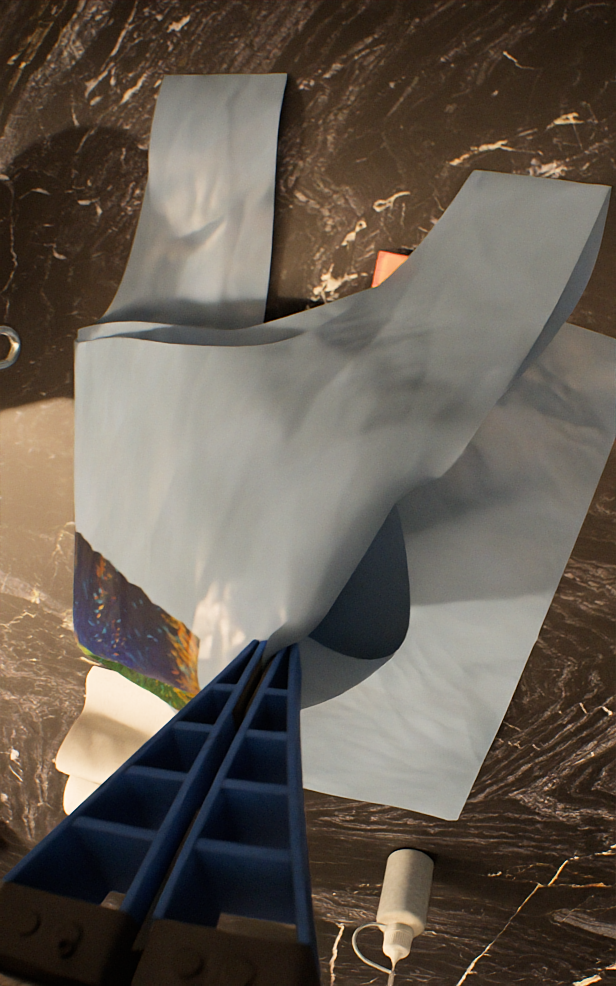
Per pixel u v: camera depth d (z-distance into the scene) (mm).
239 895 97
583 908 415
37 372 252
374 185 200
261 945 75
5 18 152
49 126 187
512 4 153
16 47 162
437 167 194
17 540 306
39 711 378
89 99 181
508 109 178
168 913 79
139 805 108
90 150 194
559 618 292
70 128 188
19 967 70
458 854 395
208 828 95
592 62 163
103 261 222
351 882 428
